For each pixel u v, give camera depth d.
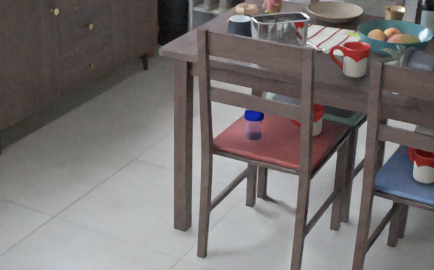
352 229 3.265
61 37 3.951
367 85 2.618
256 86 2.834
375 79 2.434
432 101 2.509
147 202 3.428
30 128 4.069
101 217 3.311
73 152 3.836
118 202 3.424
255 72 2.748
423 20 3.011
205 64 2.711
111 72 4.798
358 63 2.648
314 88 2.726
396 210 3.060
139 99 4.437
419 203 2.600
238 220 3.312
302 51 2.521
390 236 3.138
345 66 2.675
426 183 2.674
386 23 2.983
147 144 3.932
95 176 3.625
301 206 2.783
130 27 4.486
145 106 4.350
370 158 2.574
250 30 2.939
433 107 2.485
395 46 2.754
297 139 2.965
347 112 3.192
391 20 2.982
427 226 3.297
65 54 4.010
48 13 3.820
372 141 2.541
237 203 3.438
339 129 3.052
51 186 3.534
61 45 3.965
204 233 3.015
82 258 3.039
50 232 3.198
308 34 3.079
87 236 3.178
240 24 2.912
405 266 3.034
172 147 3.907
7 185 3.533
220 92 2.748
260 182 3.446
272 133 3.007
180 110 3.010
